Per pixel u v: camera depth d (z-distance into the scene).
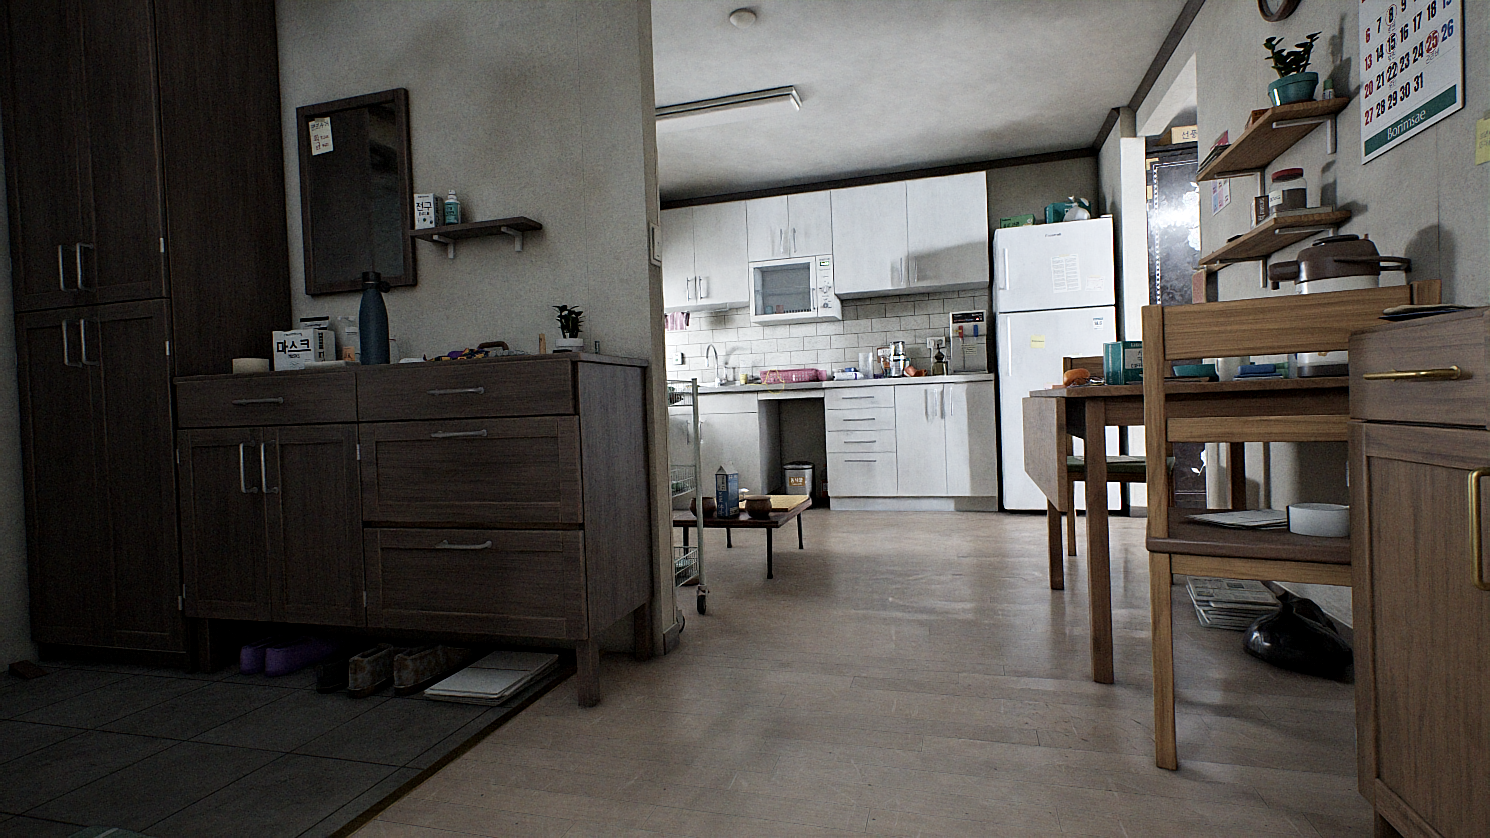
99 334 2.144
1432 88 1.537
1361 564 1.108
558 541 1.728
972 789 1.321
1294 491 2.242
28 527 2.251
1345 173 1.894
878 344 5.132
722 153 4.526
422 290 2.304
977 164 4.895
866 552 3.401
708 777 1.398
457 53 2.245
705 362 5.504
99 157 2.133
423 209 2.198
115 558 2.157
